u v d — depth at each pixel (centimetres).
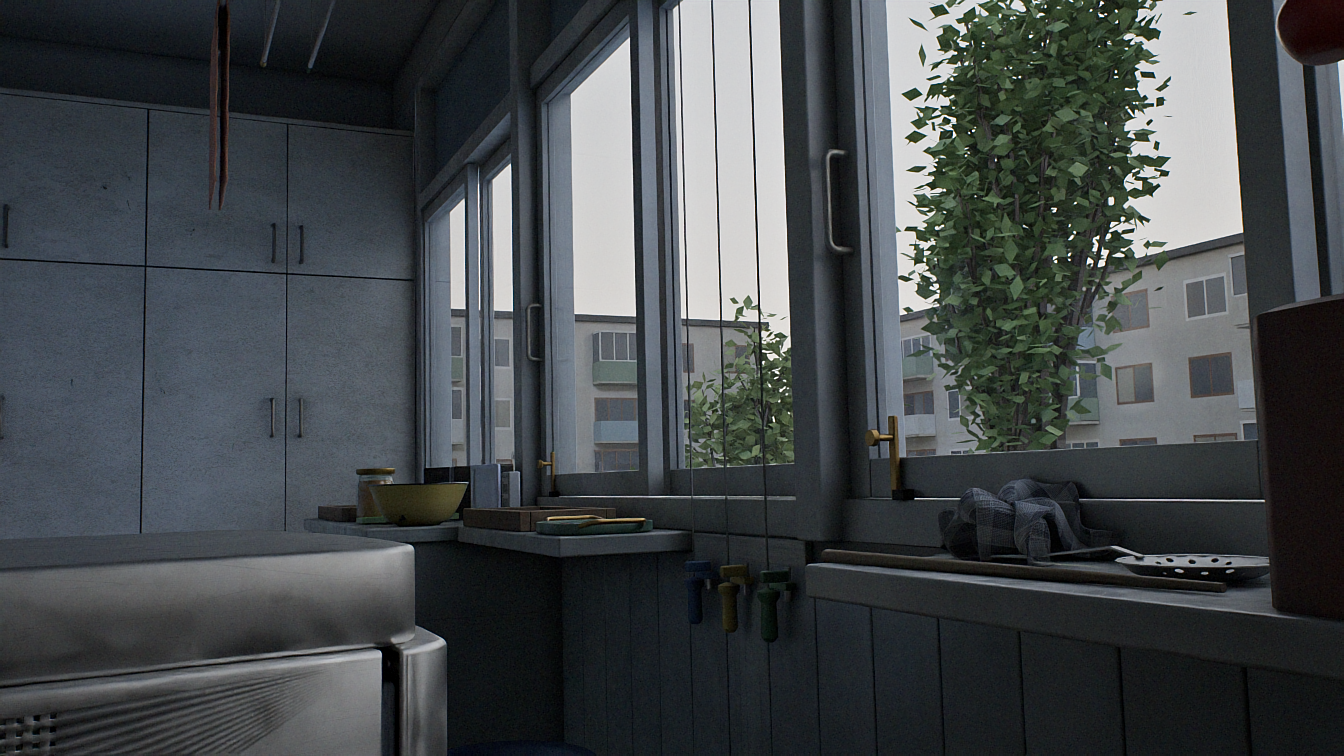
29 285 316.8
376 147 361.5
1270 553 61.0
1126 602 66.7
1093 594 69.6
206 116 340.7
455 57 336.5
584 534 165.2
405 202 363.8
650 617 182.7
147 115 335.7
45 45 361.5
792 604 141.8
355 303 354.2
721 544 160.0
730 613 152.1
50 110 323.2
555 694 223.1
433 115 363.6
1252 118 85.4
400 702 102.4
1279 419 59.3
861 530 130.2
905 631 120.3
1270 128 84.0
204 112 340.6
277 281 344.9
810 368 135.3
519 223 248.1
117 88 369.2
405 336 359.8
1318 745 77.3
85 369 320.8
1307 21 58.3
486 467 240.2
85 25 350.0
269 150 347.5
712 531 165.4
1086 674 96.7
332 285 351.7
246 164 344.3
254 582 97.3
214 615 95.2
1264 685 81.1
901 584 86.8
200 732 92.5
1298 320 58.1
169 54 374.7
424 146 361.4
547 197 246.7
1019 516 91.6
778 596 142.6
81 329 321.3
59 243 321.0
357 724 99.8
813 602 137.4
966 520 95.0
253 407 338.7
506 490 229.1
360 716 100.0
